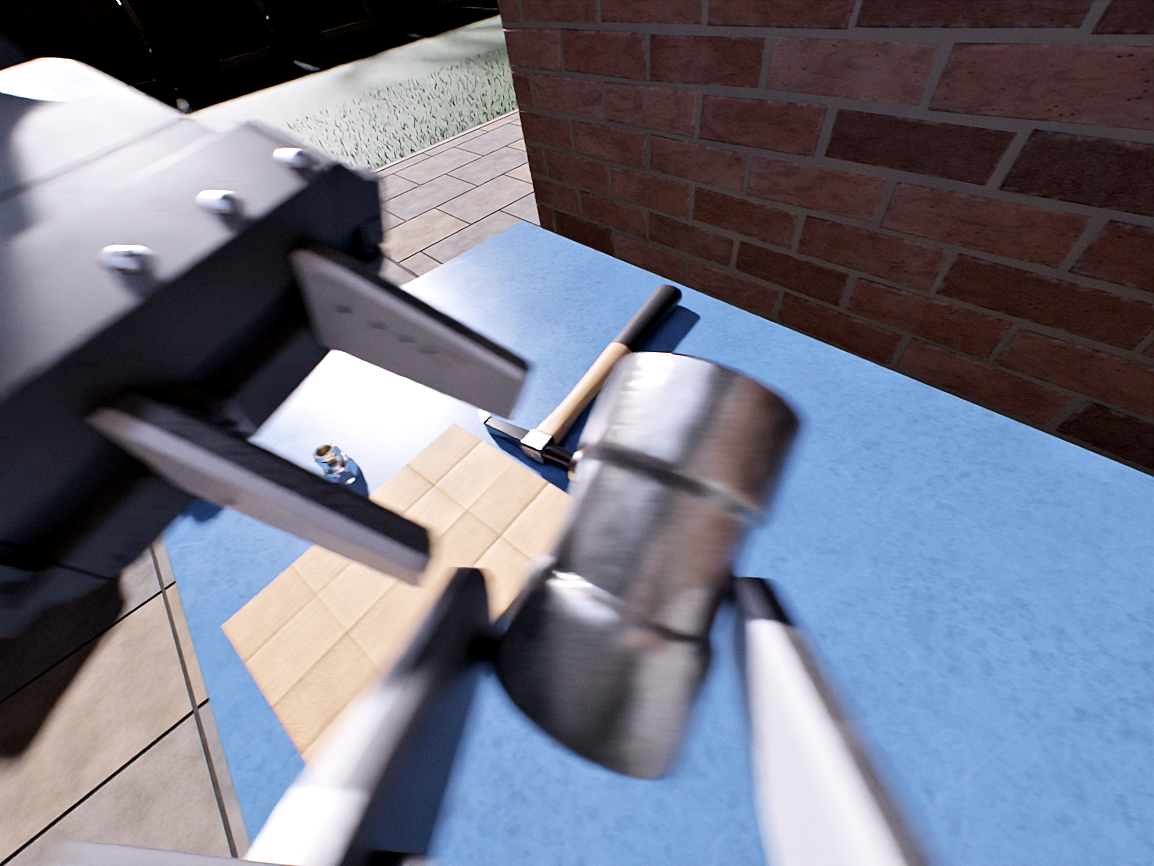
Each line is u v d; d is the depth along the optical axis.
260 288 0.098
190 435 0.077
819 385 0.505
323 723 0.348
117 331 0.073
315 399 0.608
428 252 2.581
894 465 0.429
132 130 0.094
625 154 0.921
